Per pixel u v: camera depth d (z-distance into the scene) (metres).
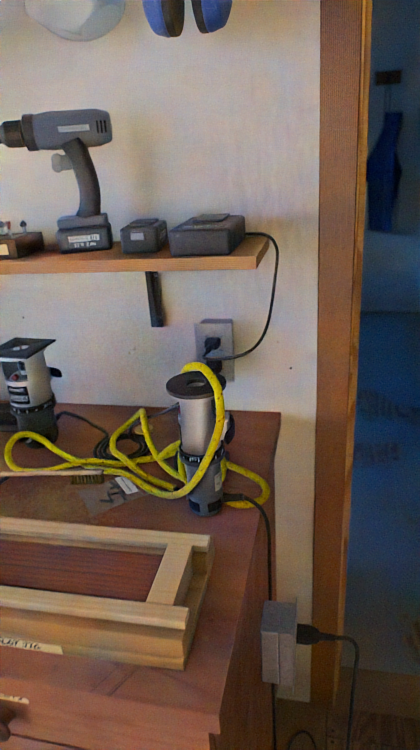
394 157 3.784
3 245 0.869
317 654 1.291
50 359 1.121
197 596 0.608
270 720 1.193
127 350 1.073
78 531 0.674
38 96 0.905
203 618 0.600
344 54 0.773
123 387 1.111
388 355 3.536
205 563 0.633
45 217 0.993
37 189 0.974
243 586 0.640
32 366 0.906
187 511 0.779
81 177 0.844
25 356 0.873
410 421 2.717
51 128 0.805
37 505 0.815
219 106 0.852
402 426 2.677
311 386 1.020
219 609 0.610
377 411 2.839
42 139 0.813
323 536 1.140
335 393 0.998
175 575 0.592
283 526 1.171
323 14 0.757
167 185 0.922
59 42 0.862
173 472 0.854
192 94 0.853
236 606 0.613
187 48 0.827
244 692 0.765
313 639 0.715
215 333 0.955
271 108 0.838
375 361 3.458
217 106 0.853
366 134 0.864
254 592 0.843
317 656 1.294
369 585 1.748
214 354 0.971
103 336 1.071
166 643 0.531
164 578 0.589
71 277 1.033
